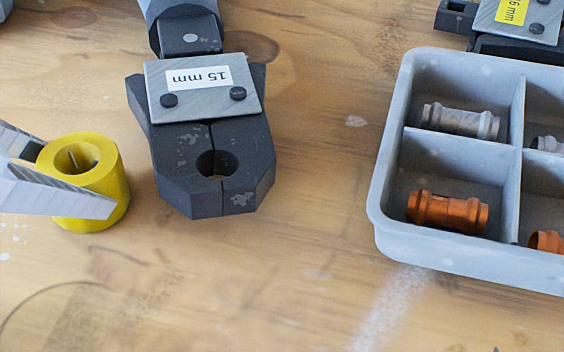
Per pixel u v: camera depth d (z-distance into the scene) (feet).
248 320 1.203
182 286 1.252
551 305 1.224
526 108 1.547
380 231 1.227
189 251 1.307
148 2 1.610
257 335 1.183
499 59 1.502
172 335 1.183
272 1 1.899
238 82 1.403
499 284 1.255
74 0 1.903
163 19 1.535
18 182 1.026
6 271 1.275
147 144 1.508
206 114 1.331
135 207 1.383
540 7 1.695
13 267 1.281
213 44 1.479
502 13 1.675
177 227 1.347
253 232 1.338
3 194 0.994
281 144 1.508
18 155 1.299
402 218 1.350
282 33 1.795
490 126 1.437
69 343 1.172
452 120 1.456
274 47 1.753
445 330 1.189
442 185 1.410
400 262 1.289
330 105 1.598
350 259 1.294
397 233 1.178
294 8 1.875
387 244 1.241
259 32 1.798
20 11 1.866
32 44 1.762
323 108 1.590
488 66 1.507
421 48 1.530
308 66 1.699
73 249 1.310
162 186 1.259
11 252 1.305
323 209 1.379
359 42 1.768
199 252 1.305
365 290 1.246
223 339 1.177
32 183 1.055
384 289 1.247
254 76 1.443
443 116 1.460
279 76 1.672
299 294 1.240
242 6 1.882
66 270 1.277
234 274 1.270
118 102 1.605
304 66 1.699
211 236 1.332
